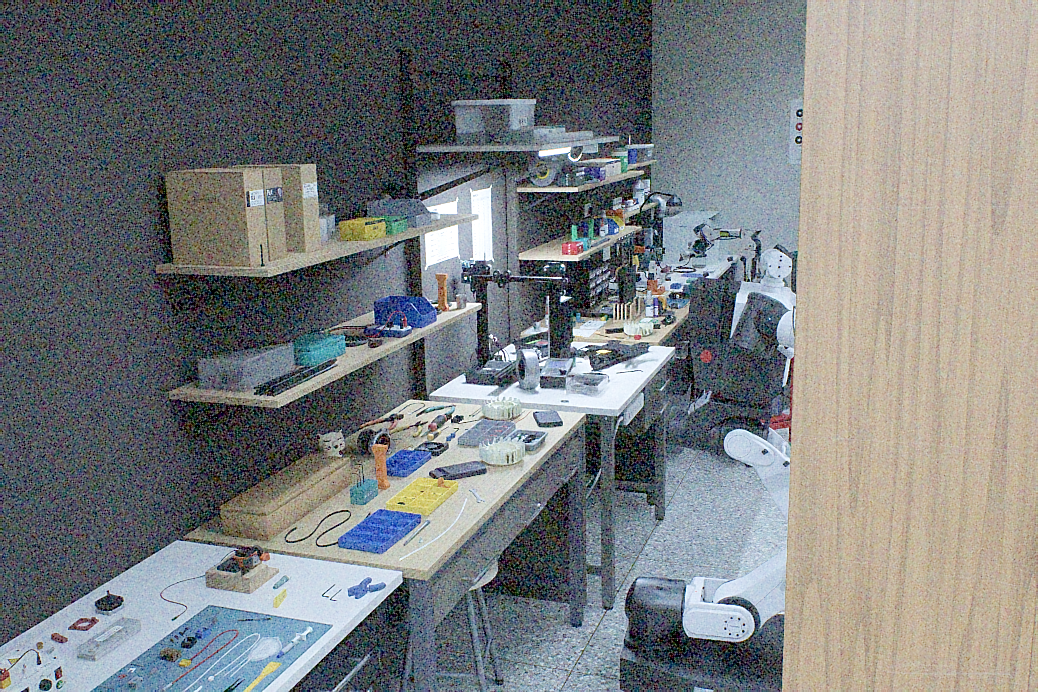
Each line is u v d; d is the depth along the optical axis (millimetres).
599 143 4301
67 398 2145
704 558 4110
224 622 2069
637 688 3038
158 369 2409
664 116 7035
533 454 3050
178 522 2508
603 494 3608
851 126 494
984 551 505
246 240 2311
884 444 517
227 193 2301
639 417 4043
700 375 2859
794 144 6787
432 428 3282
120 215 2264
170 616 2106
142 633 2039
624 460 4652
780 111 6774
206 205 2326
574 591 3554
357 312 3297
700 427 2924
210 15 2520
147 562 2366
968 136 471
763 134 6841
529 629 3578
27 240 2024
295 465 2773
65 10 2084
